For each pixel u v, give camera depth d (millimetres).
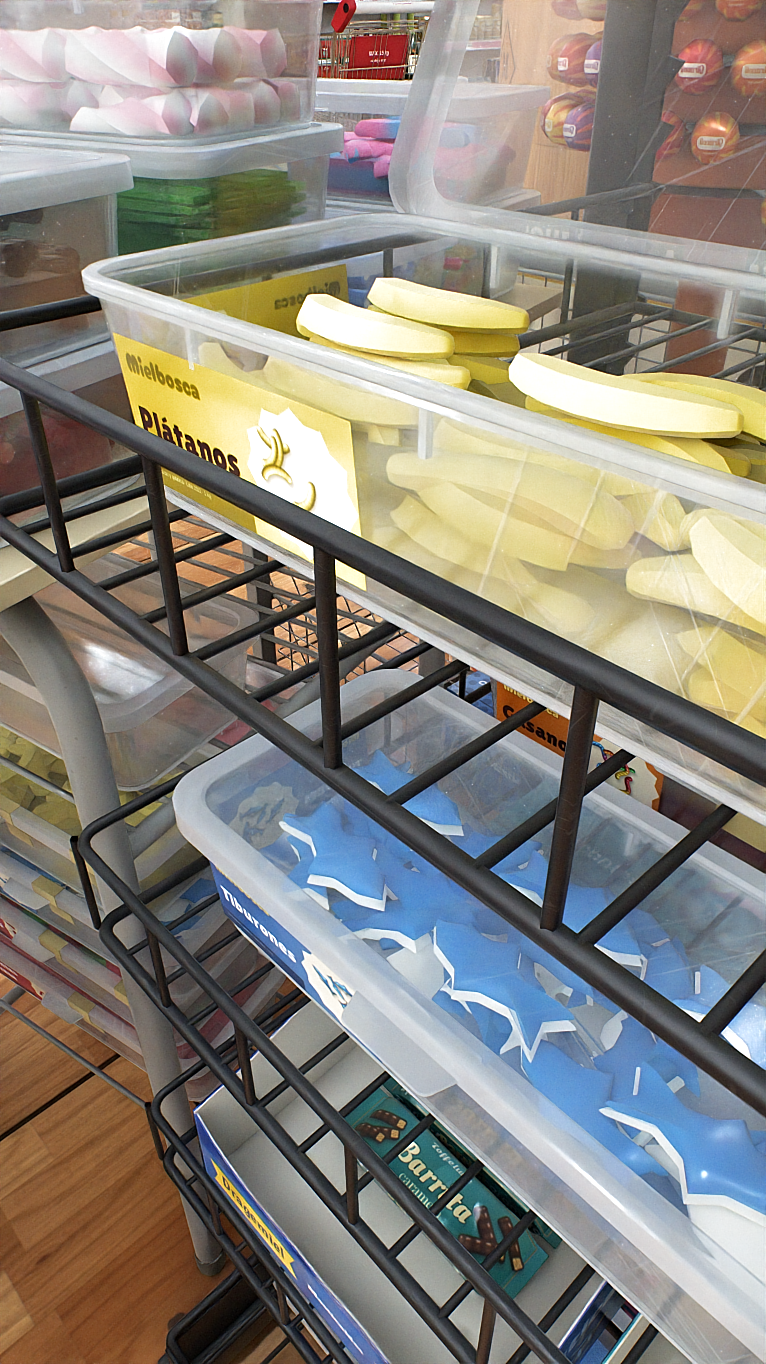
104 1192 849
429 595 138
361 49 2961
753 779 109
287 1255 444
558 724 442
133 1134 892
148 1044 595
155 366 244
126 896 340
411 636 1589
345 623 1624
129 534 269
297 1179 497
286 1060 287
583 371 215
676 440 208
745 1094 131
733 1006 140
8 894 736
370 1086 336
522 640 128
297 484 222
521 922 155
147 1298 779
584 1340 408
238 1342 724
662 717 114
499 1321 442
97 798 471
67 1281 790
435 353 250
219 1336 719
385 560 144
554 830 139
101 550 417
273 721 197
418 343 249
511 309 267
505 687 458
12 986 1028
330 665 170
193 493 263
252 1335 737
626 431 215
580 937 151
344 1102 531
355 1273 460
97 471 304
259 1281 459
